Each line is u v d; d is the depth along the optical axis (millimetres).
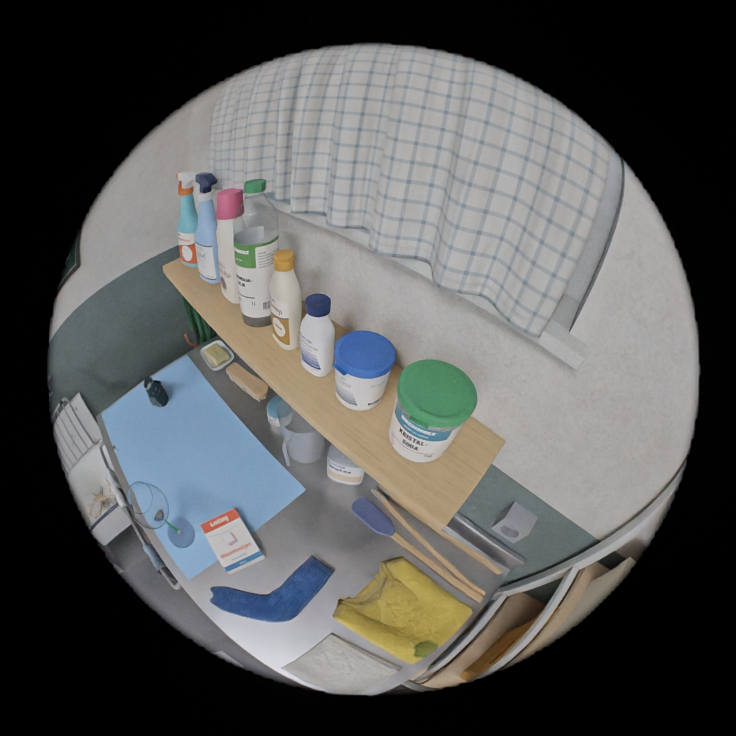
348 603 553
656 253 201
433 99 239
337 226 419
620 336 287
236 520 628
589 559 402
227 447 784
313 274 603
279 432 843
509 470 512
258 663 848
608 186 265
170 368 930
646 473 310
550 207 230
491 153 236
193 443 771
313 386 514
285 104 340
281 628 489
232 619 474
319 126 347
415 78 213
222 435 805
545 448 438
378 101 287
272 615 501
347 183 372
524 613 595
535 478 478
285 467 776
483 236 301
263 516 677
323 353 490
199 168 703
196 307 628
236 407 876
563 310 368
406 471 432
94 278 706
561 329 335
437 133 272
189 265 720
